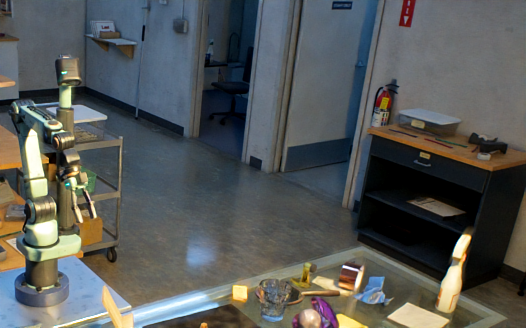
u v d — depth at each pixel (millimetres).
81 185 1616
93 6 8344
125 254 4220
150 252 4262
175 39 6858
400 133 4119
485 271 3964
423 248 4232
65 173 1610
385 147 4142
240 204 5155
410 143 3947
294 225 4790
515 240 3985
